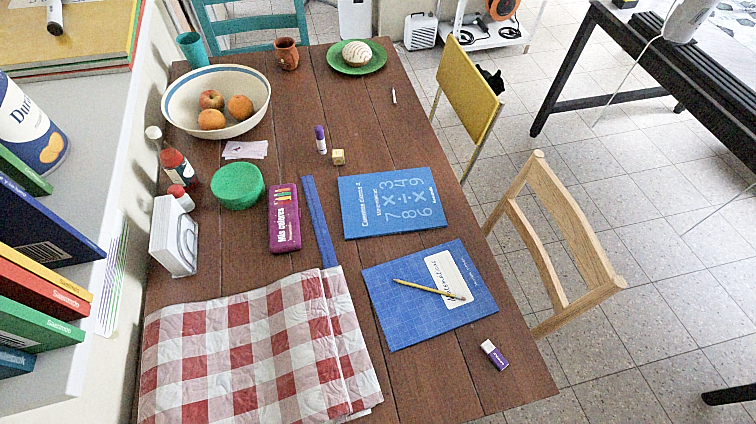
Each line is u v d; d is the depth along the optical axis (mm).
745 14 1493
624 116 2334
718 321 1593
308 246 911
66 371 309
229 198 923
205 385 704
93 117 482
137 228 875
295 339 738
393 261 882
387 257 898
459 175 2030
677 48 1281
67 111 487
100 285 367
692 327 1575
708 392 1388
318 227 939
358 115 1188
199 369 718
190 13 2326
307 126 1154
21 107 388
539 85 2498
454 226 953
